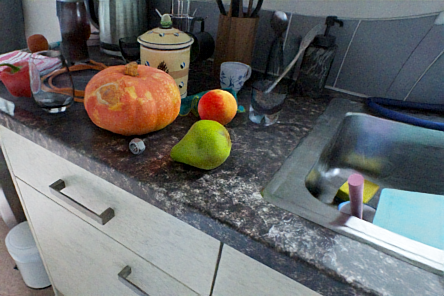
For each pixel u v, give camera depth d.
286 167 0.485
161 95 0.517
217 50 0.773
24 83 0.645
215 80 0.803
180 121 0.614
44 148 0.635
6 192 1.414
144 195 0.468
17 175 0.809
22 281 1.345
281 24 0.688
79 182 0.617
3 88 0.734
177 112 0.555
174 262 0.550
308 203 0.421
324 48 0.658
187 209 0.422
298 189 0.445
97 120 0.528
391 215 0.481
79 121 0.605
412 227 0.452
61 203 0.725
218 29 0.749
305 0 0.724
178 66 0.639
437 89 0.668
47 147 0.582
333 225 0.386
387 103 0.699
